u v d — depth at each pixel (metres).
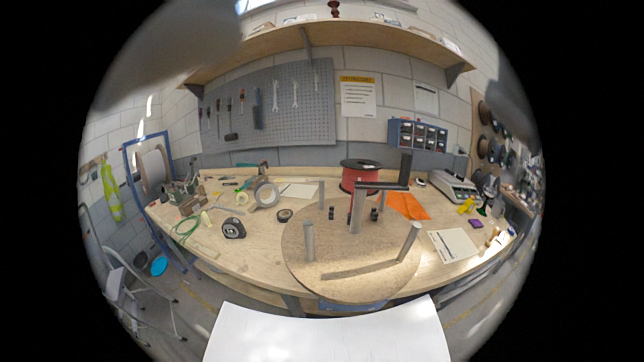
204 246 0.313
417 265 0.196
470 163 0.553
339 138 0.770
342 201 0.475
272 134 0.815
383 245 0.271
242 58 0.547
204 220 0.415
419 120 0.526
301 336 0.162
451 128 0.544
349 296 0.173
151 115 0.745
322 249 0.282
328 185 0.726
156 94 0.690
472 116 0.415
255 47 0.465
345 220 0.375
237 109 0.777
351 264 0.238
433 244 0.274
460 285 0.183
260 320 0.189
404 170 0.237
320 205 0.424
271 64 0.631
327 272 0.226
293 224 0.369
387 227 0.326
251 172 0.951
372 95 0.619
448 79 0.379
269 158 0.904
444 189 0.520
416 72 0.473
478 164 0.520
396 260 0.223
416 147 0.566
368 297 0.165
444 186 0.521
